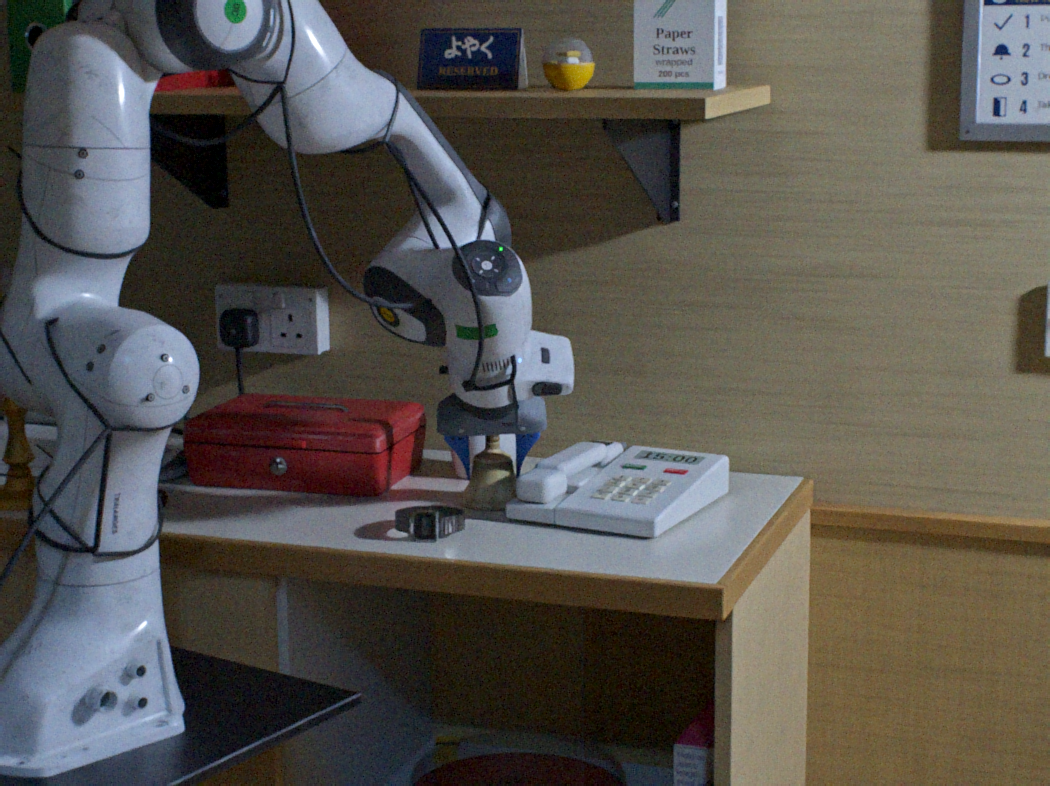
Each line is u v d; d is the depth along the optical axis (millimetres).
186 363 1609
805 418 2205
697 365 2238
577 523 1995
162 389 1589
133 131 1623
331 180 2353
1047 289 2074
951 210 2102
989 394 2127
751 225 2183
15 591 2105
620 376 2273
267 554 1962
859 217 2138
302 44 1728
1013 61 2044
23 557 2093
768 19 2130
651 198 2130
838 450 2199
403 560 1909
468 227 1916
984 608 2158
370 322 2373
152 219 2451
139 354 1579
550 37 2221
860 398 2179
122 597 1678
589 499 2018
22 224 1642
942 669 2189
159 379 1586
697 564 1874
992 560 2145
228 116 2385
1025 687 2160
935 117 2088
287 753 2048
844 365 2177
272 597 2003
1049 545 2119
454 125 2283
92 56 1597
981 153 2079
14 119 2493
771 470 2232
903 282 2136
